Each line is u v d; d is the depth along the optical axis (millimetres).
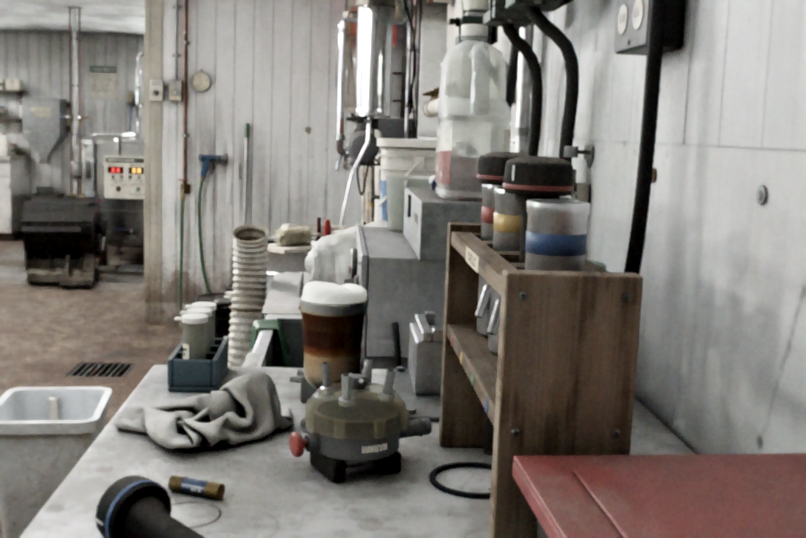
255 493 845
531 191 734
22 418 2621
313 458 912
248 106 5898
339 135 4991
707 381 989
